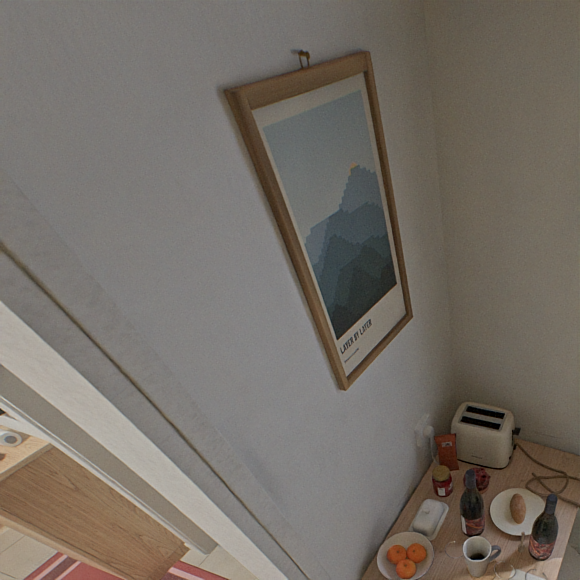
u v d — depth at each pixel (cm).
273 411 72.7
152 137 46.5
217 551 215.1
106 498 171.9
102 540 175.6
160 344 52.3
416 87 84.8
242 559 92.6
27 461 145.9
